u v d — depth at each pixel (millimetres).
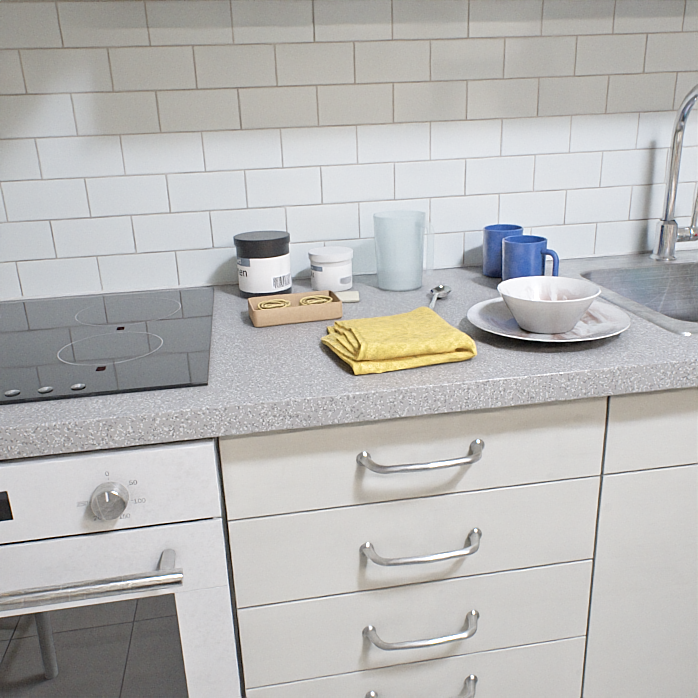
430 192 1423
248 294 1287
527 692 1115
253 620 984
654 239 1469
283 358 981
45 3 1206
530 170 1443
